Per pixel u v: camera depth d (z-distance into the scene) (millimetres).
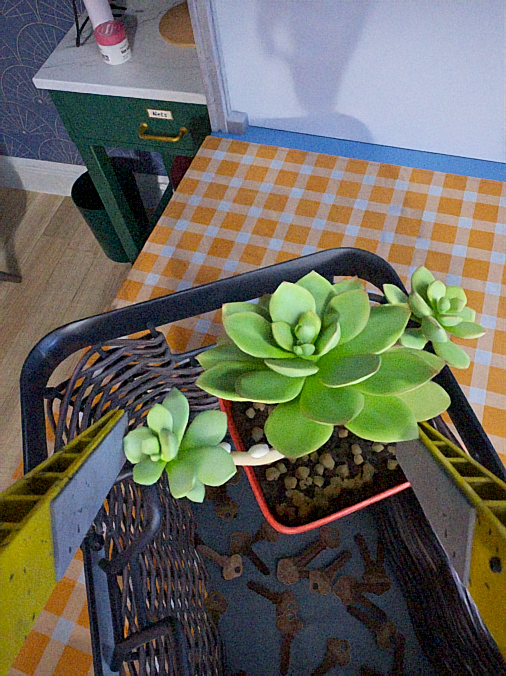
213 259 756
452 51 692
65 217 1983
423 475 133
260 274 418
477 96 731
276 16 730
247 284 425
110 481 141
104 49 1032
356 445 178
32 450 363
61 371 1635
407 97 766
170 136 1111
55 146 1847
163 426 149
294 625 494
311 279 165
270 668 481
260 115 878
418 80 739
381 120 811
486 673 386
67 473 115
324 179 819
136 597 325
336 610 500
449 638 420
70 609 535
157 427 150
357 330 149
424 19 670
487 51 678
